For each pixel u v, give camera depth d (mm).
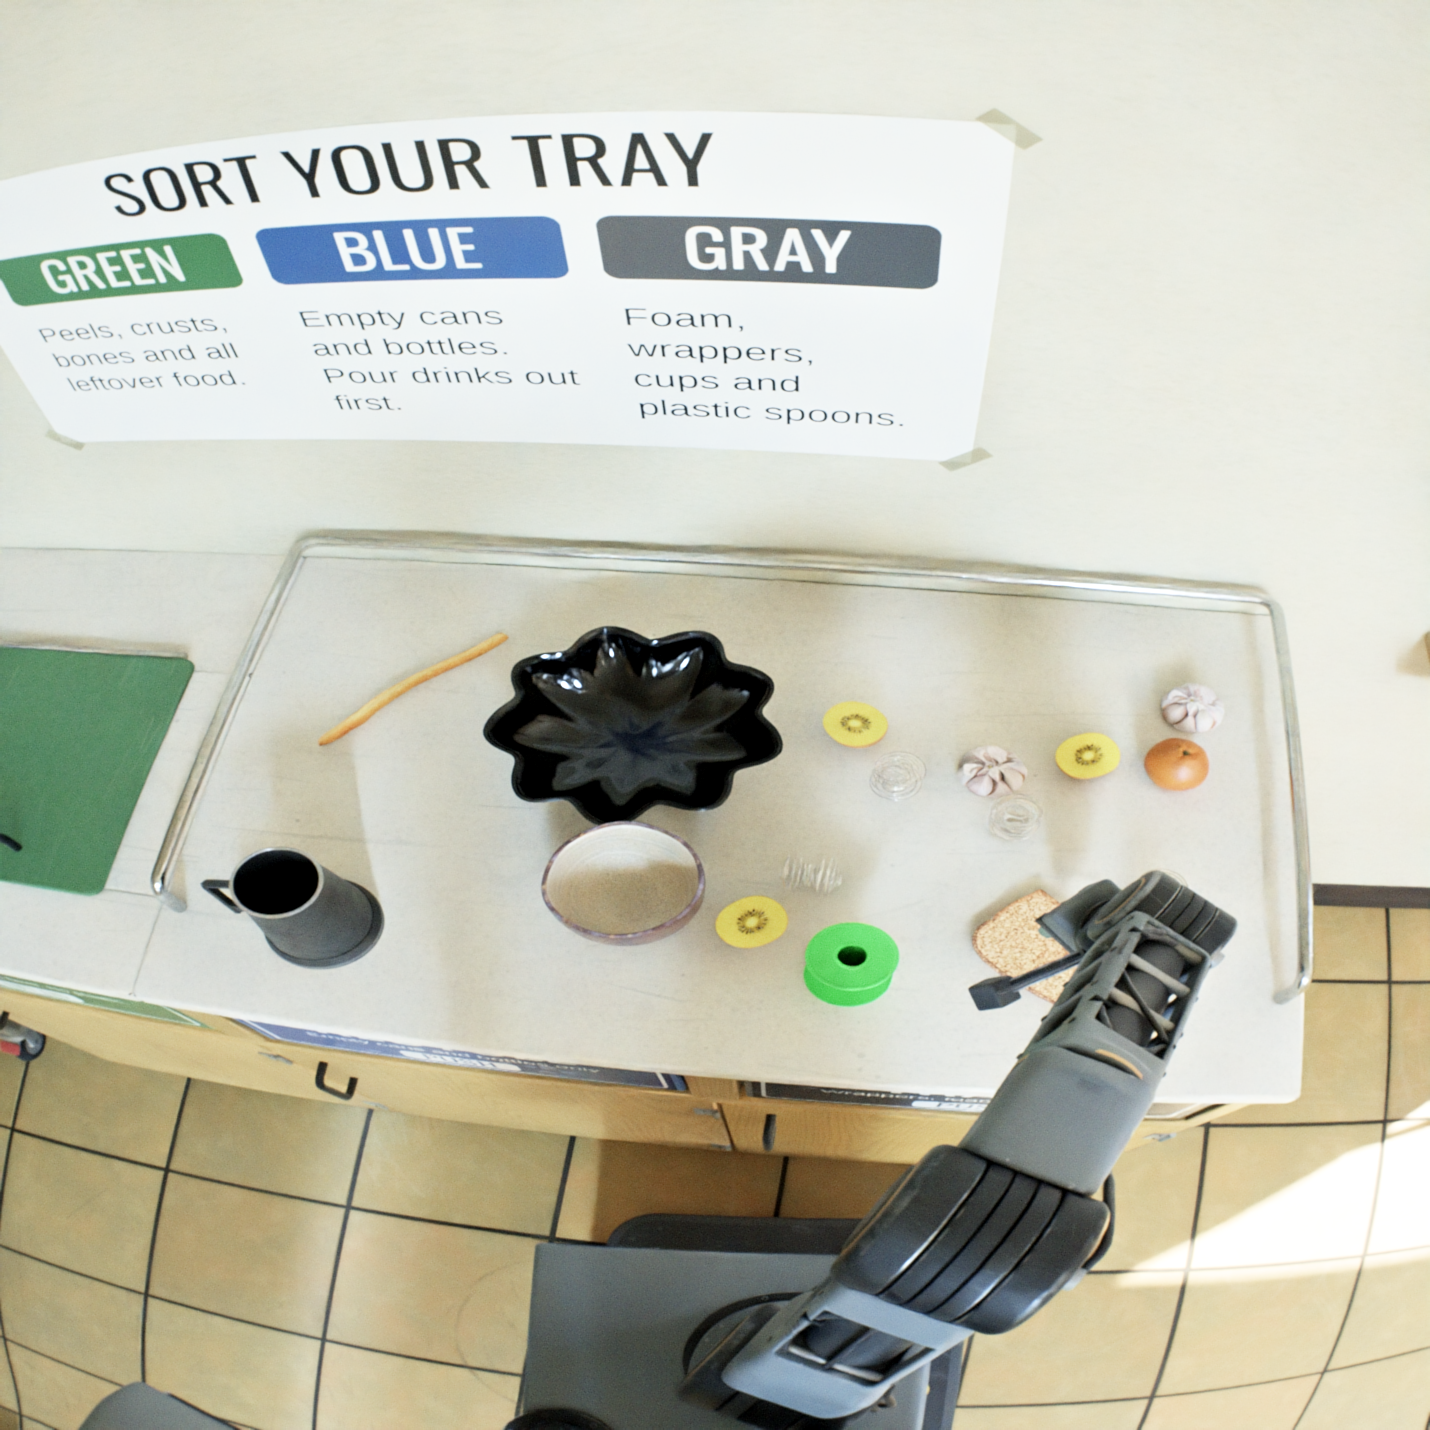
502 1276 1768
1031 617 1289
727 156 815
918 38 690
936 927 1097
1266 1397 1501
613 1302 908
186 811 1128
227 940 1116
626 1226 1592
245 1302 1728
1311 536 1145
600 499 1236
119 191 868
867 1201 1825
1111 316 921
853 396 1050
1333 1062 1899
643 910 1102
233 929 1123
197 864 1164
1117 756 1156
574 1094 1340
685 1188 1853
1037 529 1199
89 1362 1604
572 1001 1072
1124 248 850
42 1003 1356
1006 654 1264
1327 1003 1964
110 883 1155
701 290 950
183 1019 1263
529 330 1013
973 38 682
